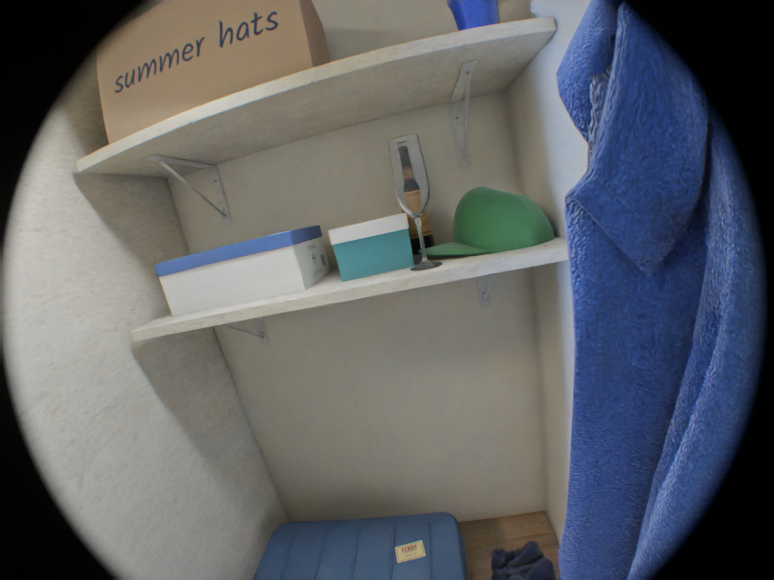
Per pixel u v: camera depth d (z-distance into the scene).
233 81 0.501
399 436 0.981
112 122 0.524
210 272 0.630
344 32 0.706
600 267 0.205
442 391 0.928
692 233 0.186
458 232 0.624
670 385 0.213
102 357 0.571
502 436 0.952
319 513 1.097
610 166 0.183
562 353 0.701
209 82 0.503
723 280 0.163
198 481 0.748
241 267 0.621
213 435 0.840
